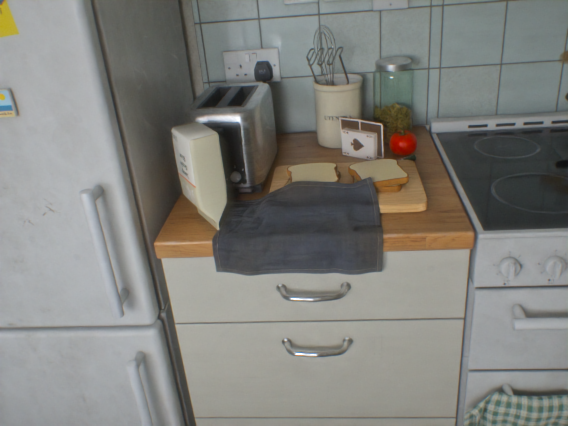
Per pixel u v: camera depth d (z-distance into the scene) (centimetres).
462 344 119.1
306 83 150.4
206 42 147.4
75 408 126.9
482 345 112.7
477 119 147.7
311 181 114.7
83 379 122.5
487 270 105.3
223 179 105.7
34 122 95.5
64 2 86.0
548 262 102.2
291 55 147.3
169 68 130.3
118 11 100.7
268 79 147.0
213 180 104.7
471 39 142.1
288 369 122.4
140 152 109.2
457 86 147.8
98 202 101.8
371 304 112.8
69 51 89.4
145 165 111.8
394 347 117.4
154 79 119.3
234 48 147.5
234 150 117.4
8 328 119.5
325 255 105.4
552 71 144.3
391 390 122.9
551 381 115.7
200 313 117.0
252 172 120.0
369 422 127.9
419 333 115.2
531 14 138.4
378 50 145.0
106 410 126.5
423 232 102.5
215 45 147.5
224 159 118.7
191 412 138.1
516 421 112.4
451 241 102.3
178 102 136.6
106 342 117.1
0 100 92.8
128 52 104.8
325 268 106.8
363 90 150.1
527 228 101.8
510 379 116.2
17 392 125.9
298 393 125.4
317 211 110.3
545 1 136.8
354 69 147.7
